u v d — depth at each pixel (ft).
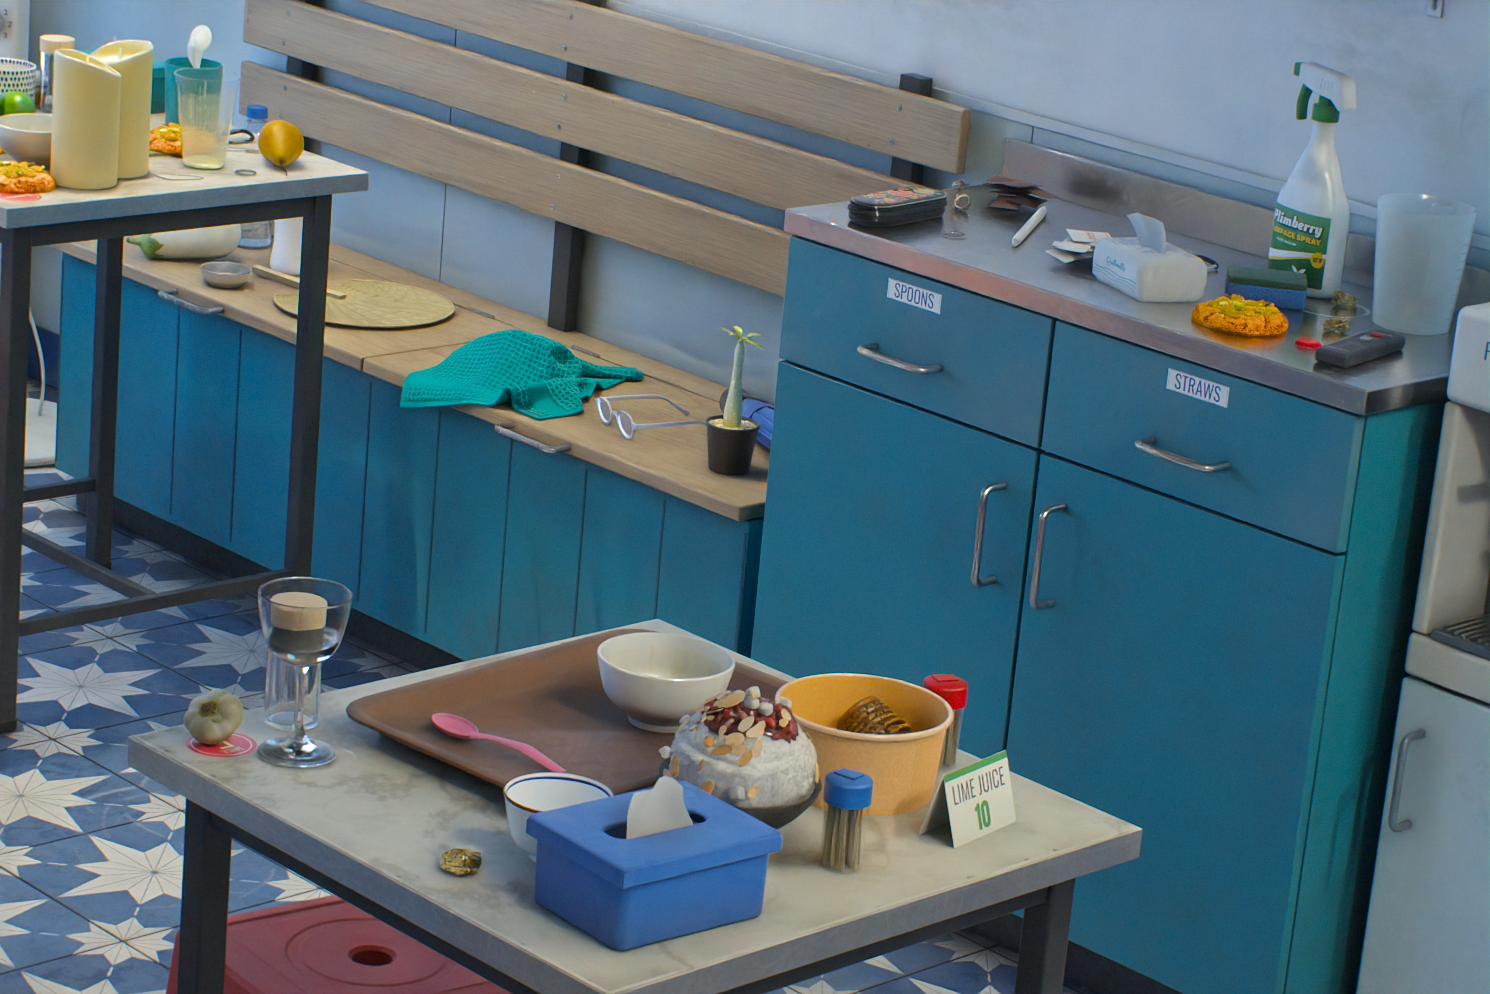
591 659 10.844
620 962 8.888
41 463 20.386
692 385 17.648
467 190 18.665
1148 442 14.000
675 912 9.015
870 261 14.990
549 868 9.099
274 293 18.589
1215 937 14.171
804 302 15.293
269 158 16.934
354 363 17.625
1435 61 14.567
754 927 9.163
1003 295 14.477
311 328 17.202
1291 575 13.656
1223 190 15.406
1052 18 15.959
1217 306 14.013
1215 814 14.084
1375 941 14.061
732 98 17.185
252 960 10.993
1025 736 14.739
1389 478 13.596
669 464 16.341
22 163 16.170
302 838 9.492
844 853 9.601
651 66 17.551
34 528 19.372
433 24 18.944
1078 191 15.888
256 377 18.317
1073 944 15.013
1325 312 14.388
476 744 10.165
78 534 19.344
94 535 18.726
